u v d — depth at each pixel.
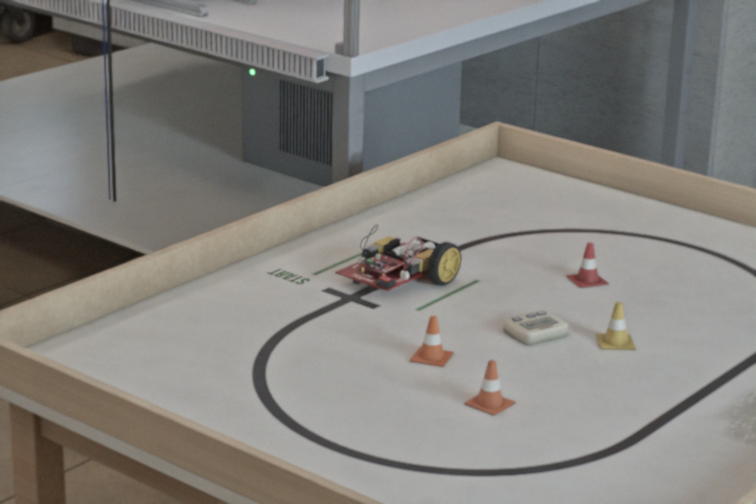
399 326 2.470
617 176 3.011
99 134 4.199
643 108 4.170
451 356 2.383
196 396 2.253
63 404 2.192
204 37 3.142
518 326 2.437
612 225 2.860
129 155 4.062
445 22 3.207
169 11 3.230
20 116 4.312
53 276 3.983
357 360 2.364
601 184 3.037
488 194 2.981
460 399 2.264
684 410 2.251
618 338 2.421
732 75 4.072
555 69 4.300
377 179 2.899
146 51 4.884
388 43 3.063
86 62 4.767
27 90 4.514
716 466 2.116
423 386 2.297
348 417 2.210
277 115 3.928
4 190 3.825
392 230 2.814
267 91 3.927
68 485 3.111
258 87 3.942
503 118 4.443
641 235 2.821
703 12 3.997
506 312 2.525
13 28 5.762
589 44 4.217
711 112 4.056
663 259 2.729
